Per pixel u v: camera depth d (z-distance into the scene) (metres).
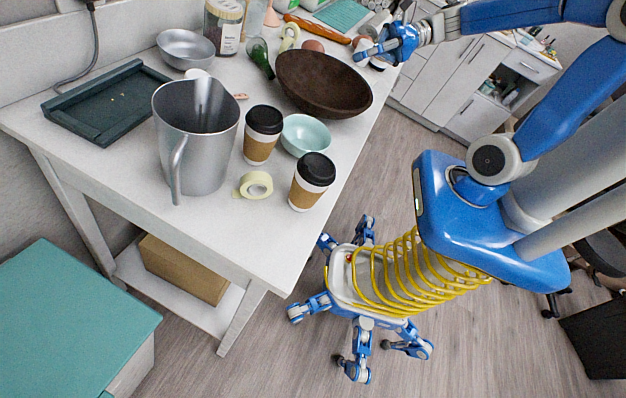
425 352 1.130
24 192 0.569
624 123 0.536
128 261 0.991
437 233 0.616
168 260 0.846
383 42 0.645
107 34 0.540
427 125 2.730
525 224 0.684
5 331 0.516
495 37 2.037
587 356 1.667
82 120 0.470
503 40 2.031
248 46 0.798
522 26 0.566
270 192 0.495
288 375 1.152
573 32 2.292
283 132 0.558
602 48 0.463
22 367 0.497
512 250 0.646
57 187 0.582
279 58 0.678
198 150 0.380
